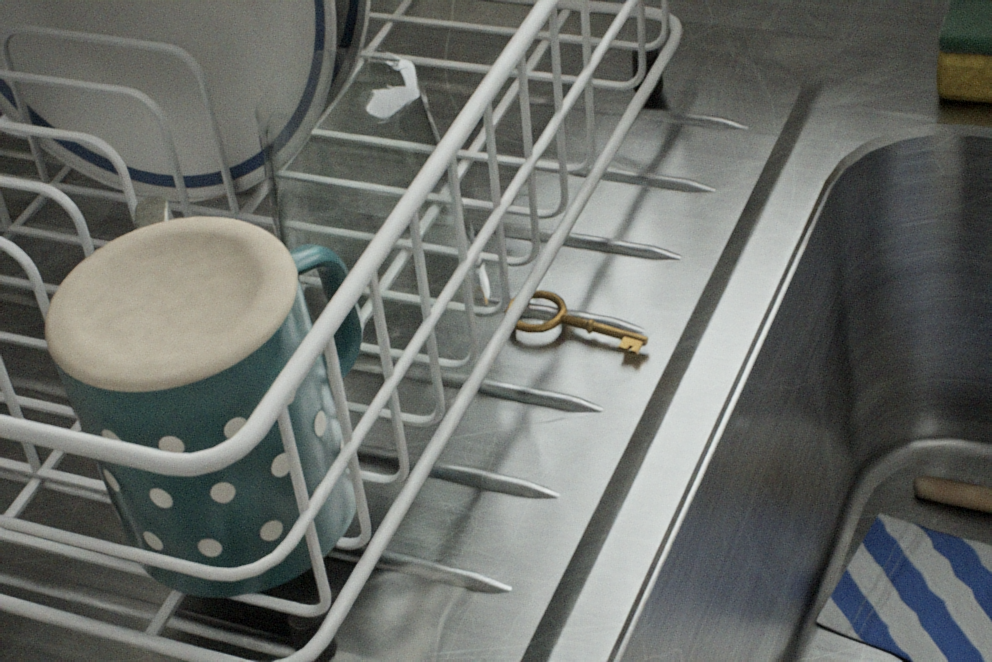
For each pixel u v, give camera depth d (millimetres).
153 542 575
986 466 842
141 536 578
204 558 573
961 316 805
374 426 671
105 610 624
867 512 831
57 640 617
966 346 815
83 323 545
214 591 584
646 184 753
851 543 819
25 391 712
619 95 802
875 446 843
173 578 586
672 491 620
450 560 619
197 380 522
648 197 747
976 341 811
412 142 793
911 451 852
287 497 567
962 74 742
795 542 755
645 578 594
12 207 802
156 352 531
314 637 568
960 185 761
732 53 814
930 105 756
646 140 776
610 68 818
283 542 528
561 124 671
